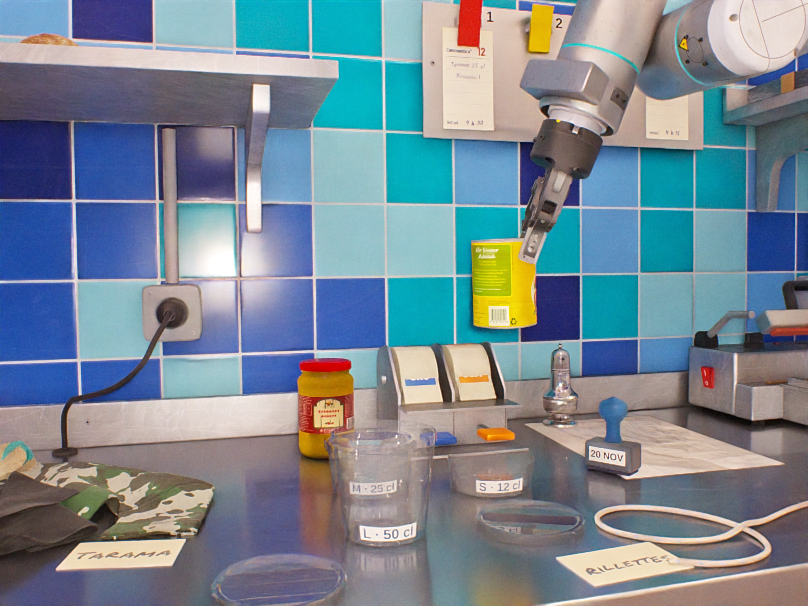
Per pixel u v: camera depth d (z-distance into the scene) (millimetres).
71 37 932
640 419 1081
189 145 978
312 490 749
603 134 854
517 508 684
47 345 941
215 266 994
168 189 953
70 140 938
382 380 957
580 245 1138
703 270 1201
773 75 1222
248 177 959
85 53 690
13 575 535
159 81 753
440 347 966
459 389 934
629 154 1155
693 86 796
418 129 1061
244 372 1010
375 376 1060
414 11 1052
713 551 570
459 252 1086
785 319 1030
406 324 1069
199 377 994
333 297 1039
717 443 923
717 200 1202
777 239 1238
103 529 635
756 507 673
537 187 813
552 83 786
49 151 932
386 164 1051
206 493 712
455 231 1083
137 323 970
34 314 935
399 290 1064
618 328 1163
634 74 799
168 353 982
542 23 1064
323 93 816
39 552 581
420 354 949
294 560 565
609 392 1141
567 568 543
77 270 947
